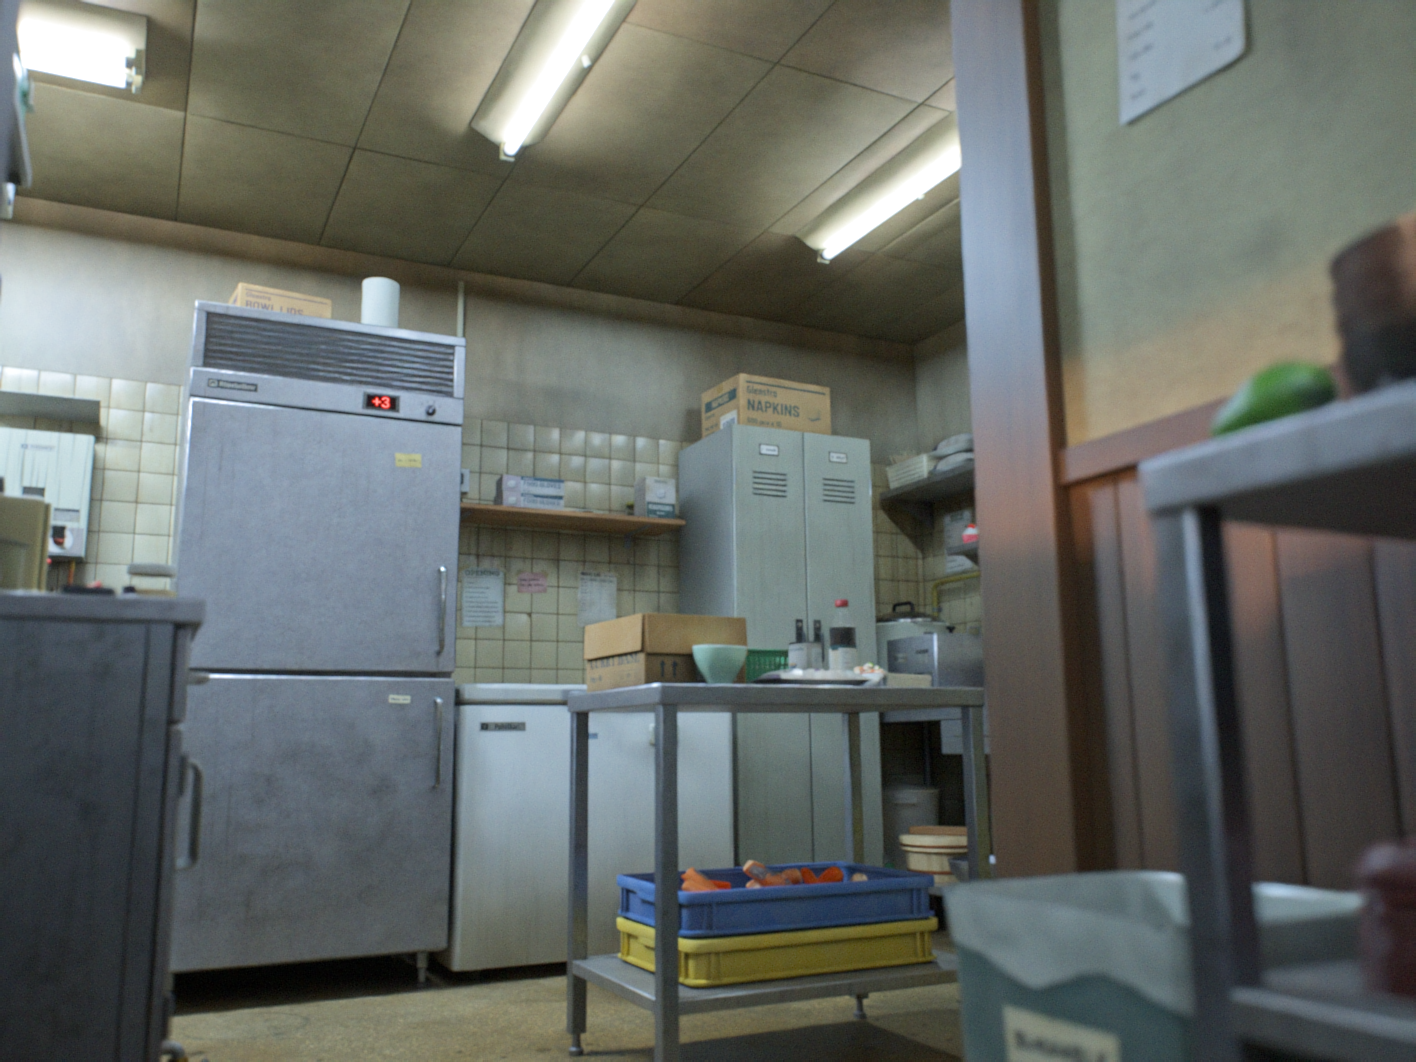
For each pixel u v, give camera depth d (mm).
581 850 2661
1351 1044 694
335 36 2942
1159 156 1392
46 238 3778
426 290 4307
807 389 4506
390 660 3377
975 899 1116
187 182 3688
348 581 3362
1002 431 1566
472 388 4323
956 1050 2597
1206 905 791
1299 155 1220
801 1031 2785
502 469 4321
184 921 3041
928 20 2904
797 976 2388
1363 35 1163
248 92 3189
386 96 3216
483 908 3407
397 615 3407
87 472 3595
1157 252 1385
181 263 3947
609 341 4600
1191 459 822
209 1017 3001
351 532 3388
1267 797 1200
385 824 3298
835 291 4633
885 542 5017
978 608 4729
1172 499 835
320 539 3347
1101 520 1434
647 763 3701
